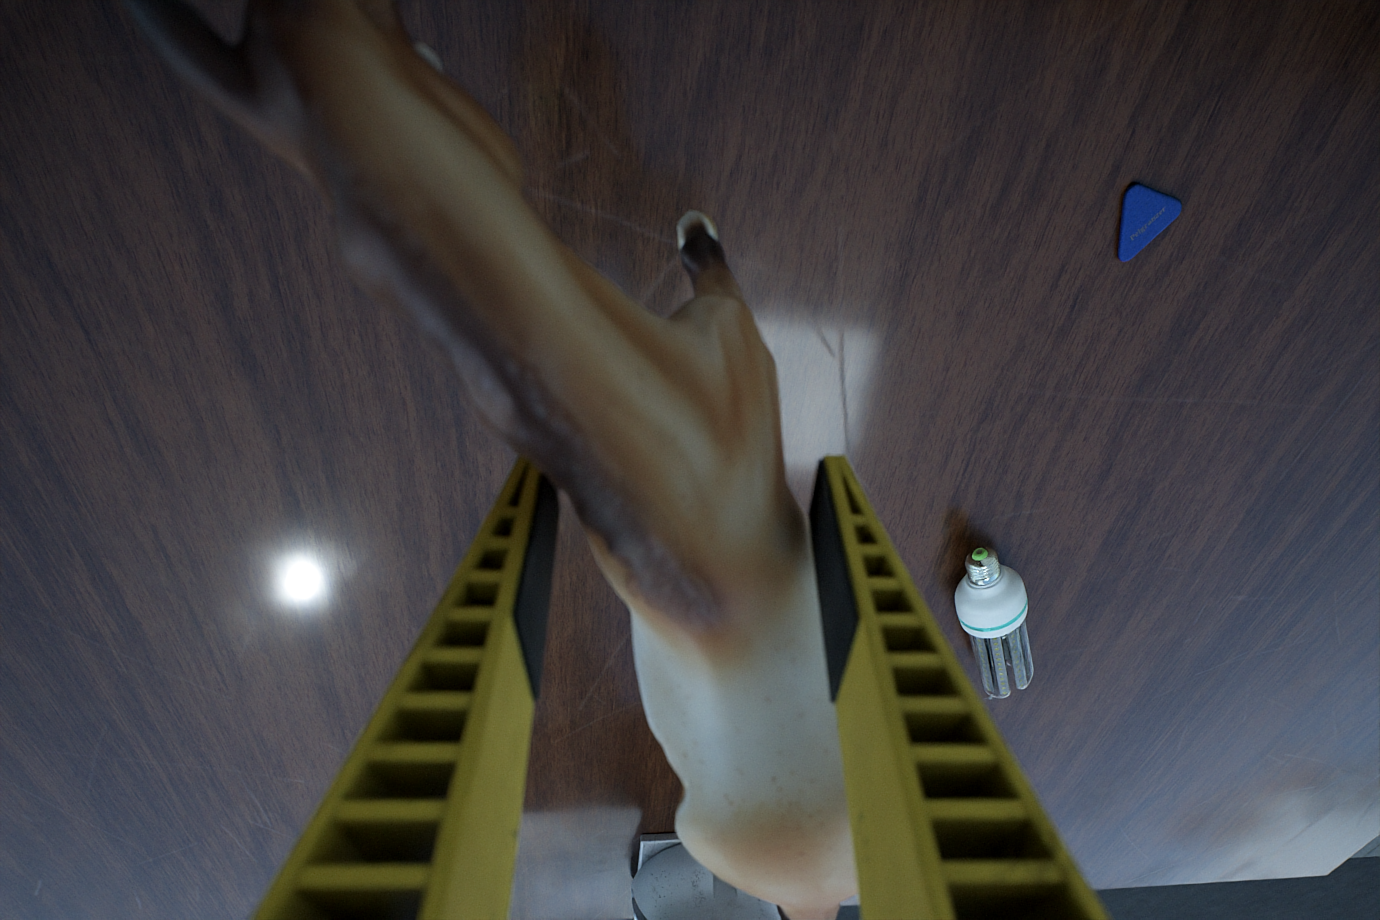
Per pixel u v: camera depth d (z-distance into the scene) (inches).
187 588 22.07
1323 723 36.11
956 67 15.91
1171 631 29.75
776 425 5.26
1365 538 27.63
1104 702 32.42
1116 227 18.66
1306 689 33.90
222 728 26.16
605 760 30.36
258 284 16.88
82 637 22.74
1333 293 20.71
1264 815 41.94
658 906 33.98
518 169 3.59
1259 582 28.48
